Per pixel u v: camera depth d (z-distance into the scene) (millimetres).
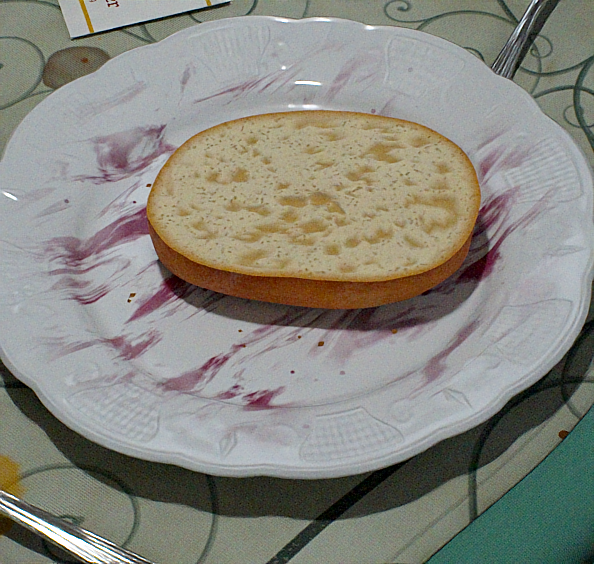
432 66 598
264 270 520
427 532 488
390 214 534
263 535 489
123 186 579
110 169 582
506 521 490
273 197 540
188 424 498
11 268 541
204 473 482
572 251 534
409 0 650
